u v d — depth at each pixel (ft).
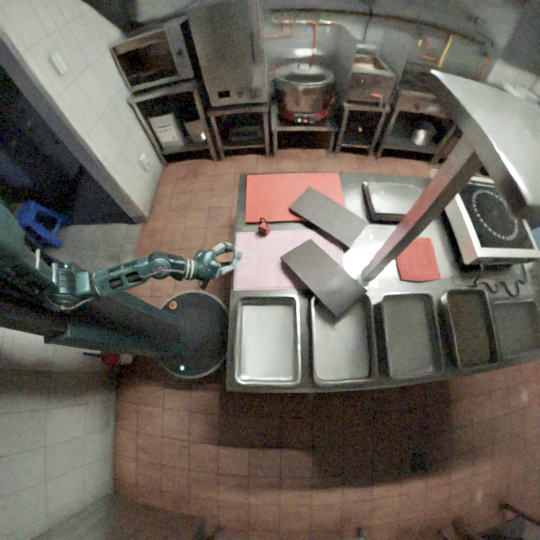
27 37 1.733
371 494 3.499
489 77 4.403
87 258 6.055
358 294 2.222
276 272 2.595
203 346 4.129
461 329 2.052
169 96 6.311
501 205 2.274
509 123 0.675
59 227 6.688
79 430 3.326
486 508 2.856
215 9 2.995
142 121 5.346
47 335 1.594
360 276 2.497
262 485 3.781
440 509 3.108
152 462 4.030
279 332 2.358
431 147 5.935
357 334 2.222
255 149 7.051
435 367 2.022
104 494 3.452
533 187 0.532
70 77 2.856
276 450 4.041
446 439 3.706
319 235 2.726
